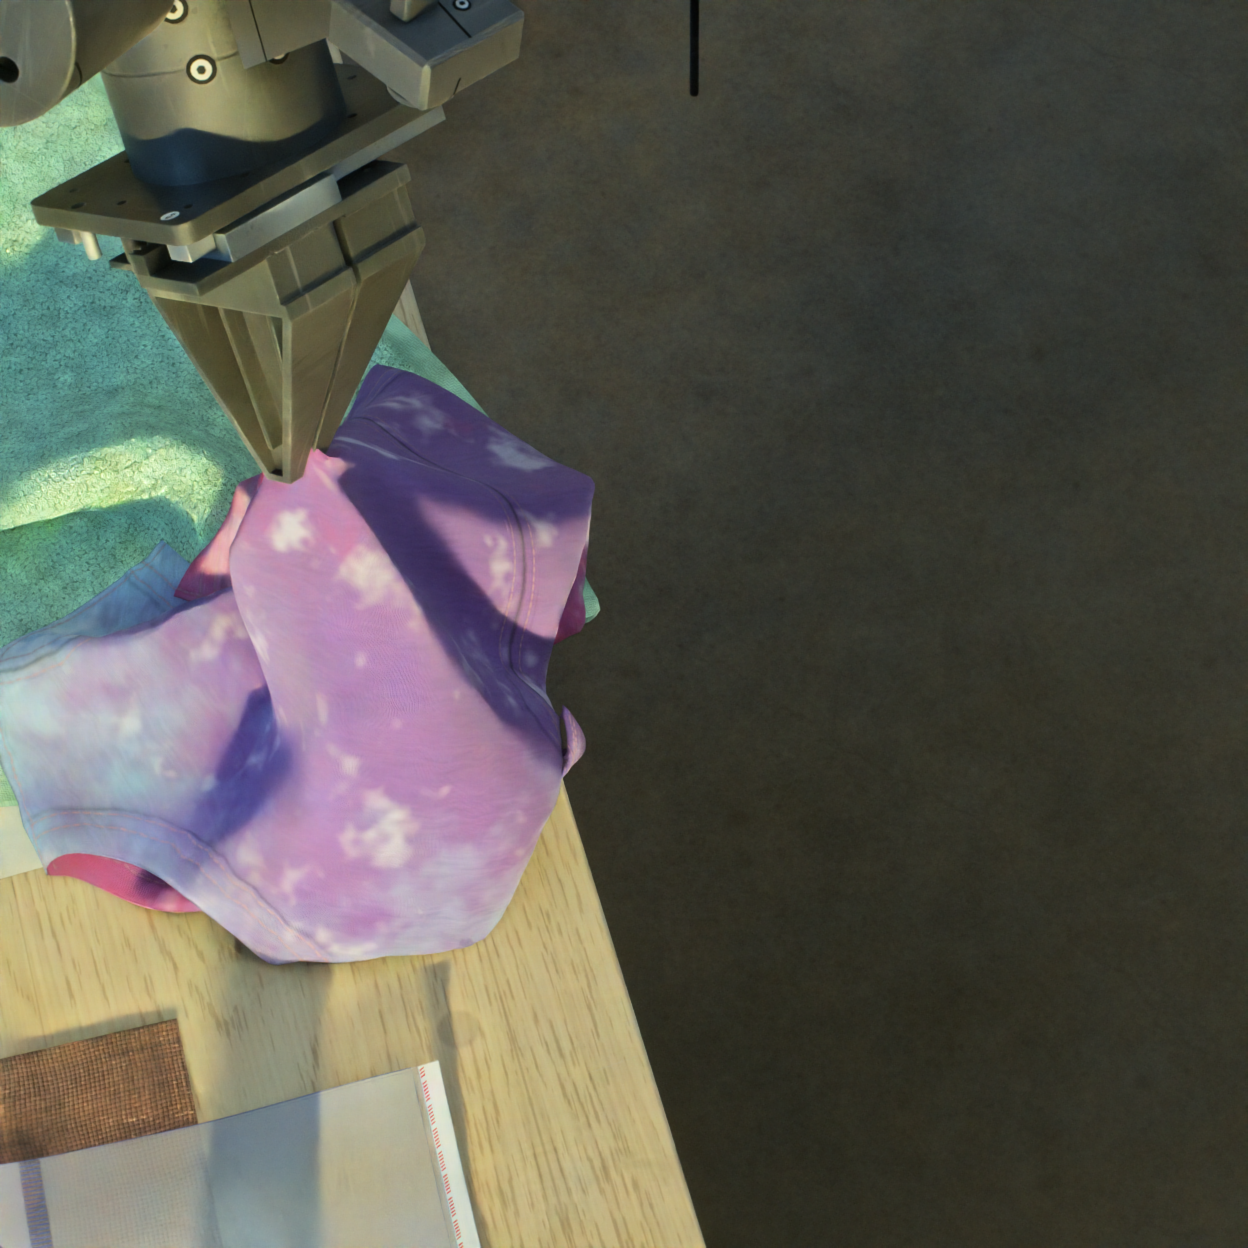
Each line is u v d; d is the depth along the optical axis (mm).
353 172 996
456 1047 1104
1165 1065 1995
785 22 2403
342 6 901
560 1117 1091
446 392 1211
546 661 1158
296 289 977
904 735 2110
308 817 1094
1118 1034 2006
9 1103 1095
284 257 972
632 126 2358
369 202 984
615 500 2201
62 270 1260
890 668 2135
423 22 899
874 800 2087
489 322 2275
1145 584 2163
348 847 1095
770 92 2371
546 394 2244
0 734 1152
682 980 2028
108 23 889
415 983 1115
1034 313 2272
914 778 2095
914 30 2398
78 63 882
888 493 2201
